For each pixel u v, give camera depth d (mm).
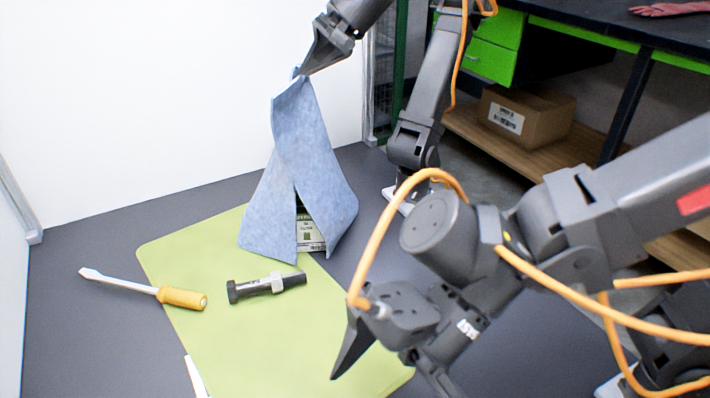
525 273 344
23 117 683
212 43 758
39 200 756
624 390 505
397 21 2198
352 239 748
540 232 340
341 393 524
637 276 1716
